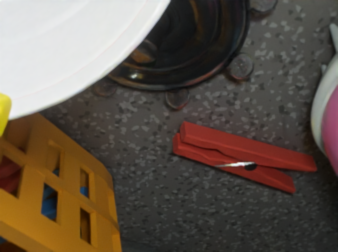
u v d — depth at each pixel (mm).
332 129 159
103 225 205
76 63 73
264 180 241
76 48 74
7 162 218
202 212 274
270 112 223
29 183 176
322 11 187
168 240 292
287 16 187
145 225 279
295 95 216
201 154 225
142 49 158
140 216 273
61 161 206
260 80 209
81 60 72
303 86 213
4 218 149
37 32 80
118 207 266
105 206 215
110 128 223
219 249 303
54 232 173
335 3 185
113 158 238
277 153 234
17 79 77
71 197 195
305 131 233
